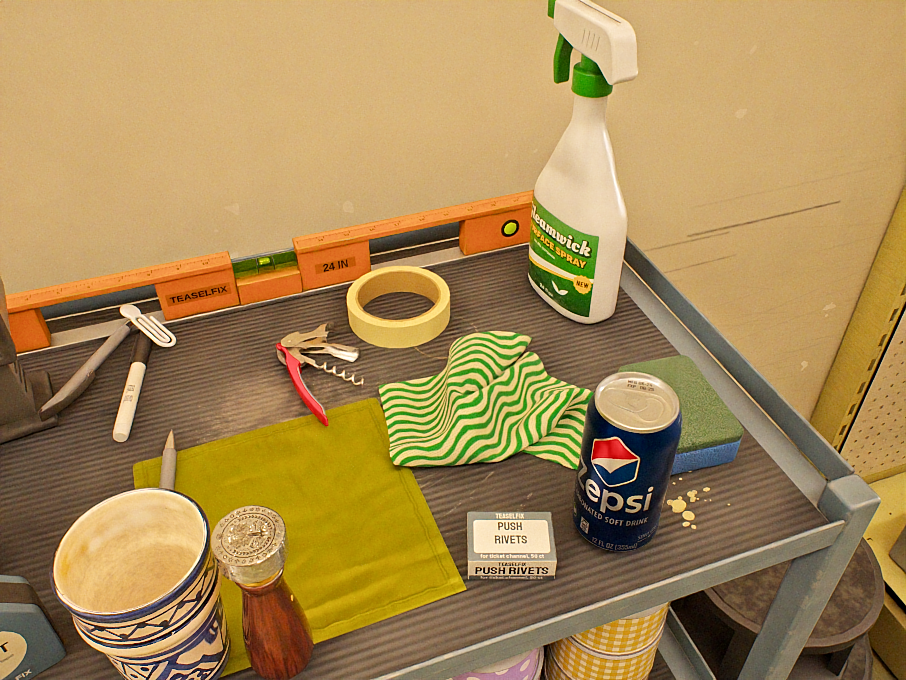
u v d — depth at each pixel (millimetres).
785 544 536
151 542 462
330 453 615
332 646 493
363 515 569
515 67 805
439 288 742
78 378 660
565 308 734
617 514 511
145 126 717
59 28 646
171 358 705
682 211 1006
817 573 592
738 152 978
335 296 774
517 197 807
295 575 531
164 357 706
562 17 622
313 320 745
